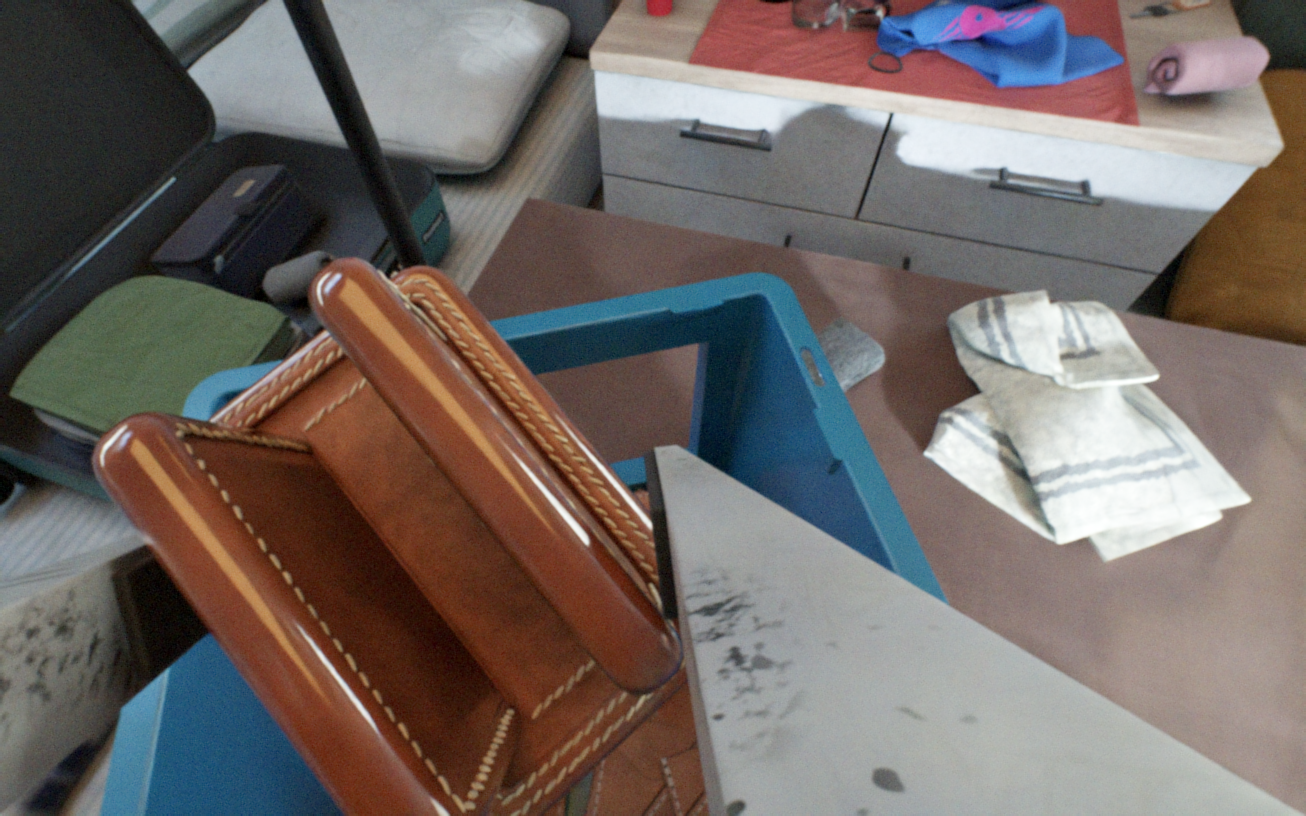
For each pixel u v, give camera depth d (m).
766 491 0.378
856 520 0.269
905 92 0.732
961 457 0.508
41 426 0.766
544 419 0.135
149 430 0.087
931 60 0.766
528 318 0.323
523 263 0.662
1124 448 0.480
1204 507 0.468
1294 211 0.857
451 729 0.098
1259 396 0.540
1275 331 0.904
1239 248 0.890
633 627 0.083
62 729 0.074
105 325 0.719
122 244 0.811
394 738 0.083
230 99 0.995
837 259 0.648
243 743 0.267
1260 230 0.875
